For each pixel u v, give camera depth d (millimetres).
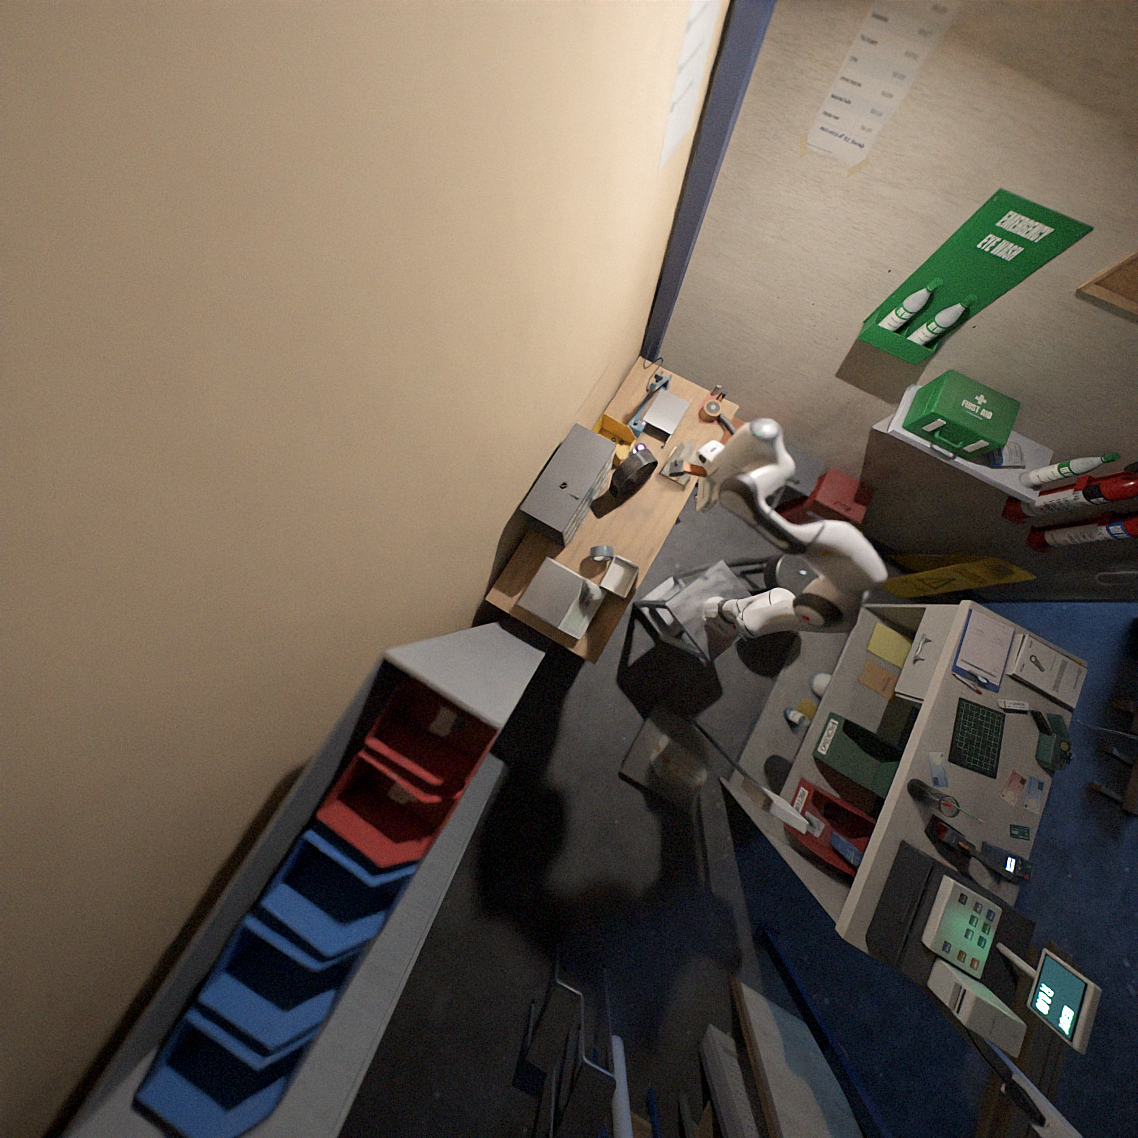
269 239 217
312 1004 499
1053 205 701
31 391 167
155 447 220
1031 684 1078
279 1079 500
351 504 406
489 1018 1674
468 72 268
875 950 961
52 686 235
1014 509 1292
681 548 2112
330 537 403
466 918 1752
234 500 282
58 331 165
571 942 1735
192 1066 473
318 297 259
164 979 586
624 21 383
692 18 494
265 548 332
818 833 1418
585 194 494
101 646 250
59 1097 488
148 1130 430
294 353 265
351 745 565
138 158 159
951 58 619
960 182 738
